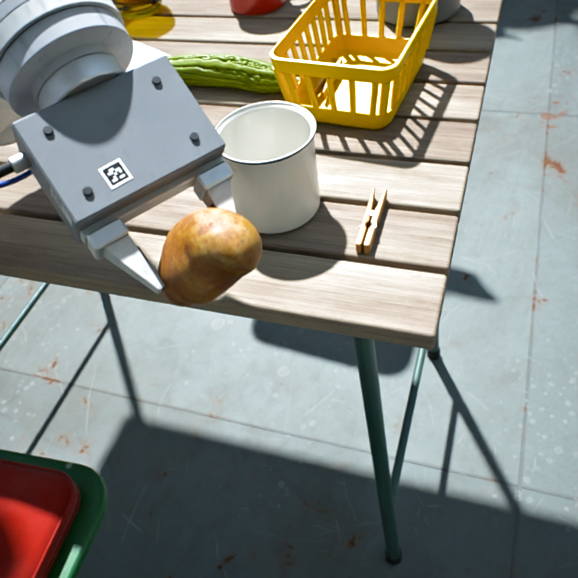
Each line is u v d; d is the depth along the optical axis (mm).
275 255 529
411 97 665
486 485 1110
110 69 412
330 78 595
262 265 523
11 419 1332
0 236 592
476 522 1070
